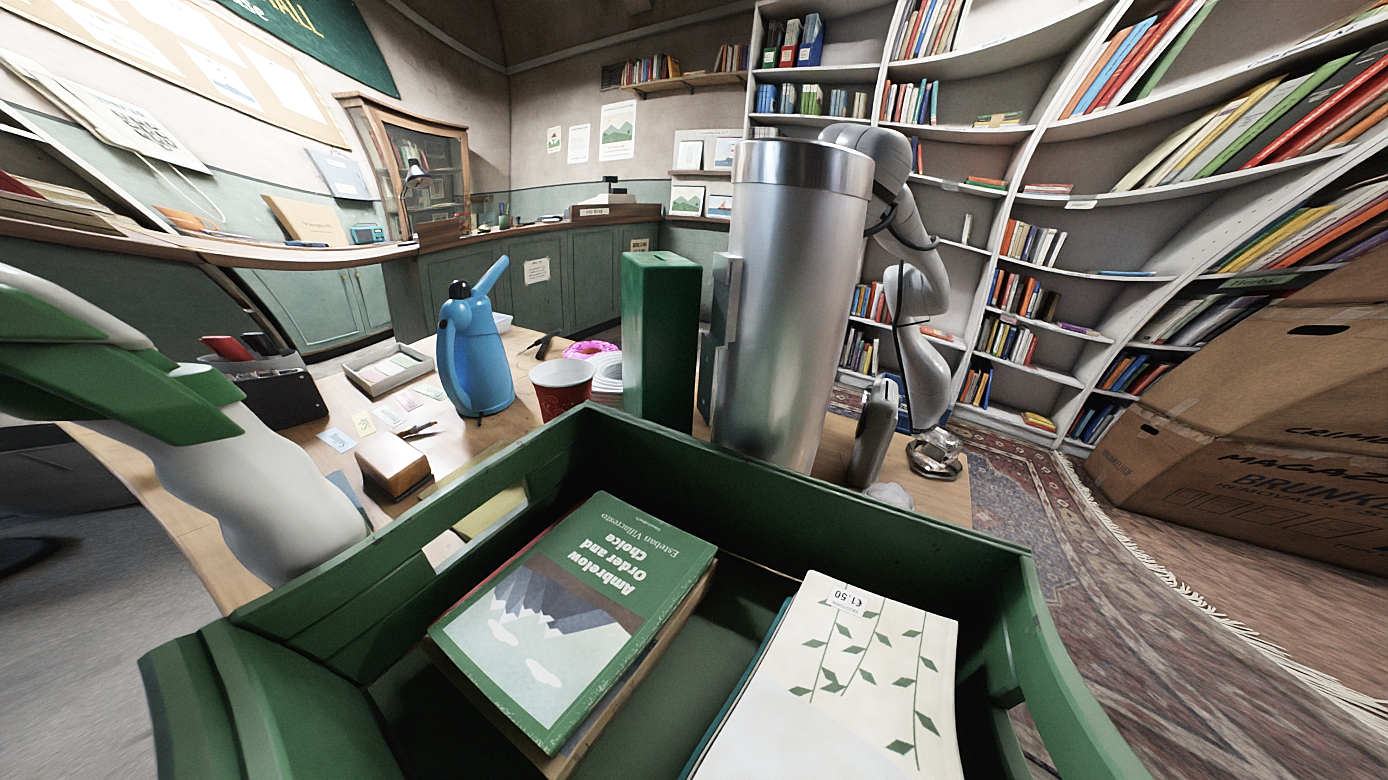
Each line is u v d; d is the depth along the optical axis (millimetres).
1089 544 1307
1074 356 1928
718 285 300
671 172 2964
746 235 262
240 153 2202
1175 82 1460
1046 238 1616
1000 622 209
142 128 2026
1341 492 1269
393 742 187
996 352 2007
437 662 200
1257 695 932
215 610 906
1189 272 1450
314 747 131
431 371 682
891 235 431
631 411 423
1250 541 1401
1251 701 917
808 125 2115
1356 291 1250
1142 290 1589
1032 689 161
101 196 2013
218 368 461
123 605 941
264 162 2255
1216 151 1359
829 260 252
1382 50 1263
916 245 430
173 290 1044
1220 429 1295
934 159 1882
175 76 2083
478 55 2979
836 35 1803
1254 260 1425
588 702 174
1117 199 1481
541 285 2424
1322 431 1218
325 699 160
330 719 151
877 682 181
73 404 146
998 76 1599
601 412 360
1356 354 1180
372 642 202
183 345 1073
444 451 471
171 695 134
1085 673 887
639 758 192
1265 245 1403
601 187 3416
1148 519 1469
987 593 246
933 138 1794
